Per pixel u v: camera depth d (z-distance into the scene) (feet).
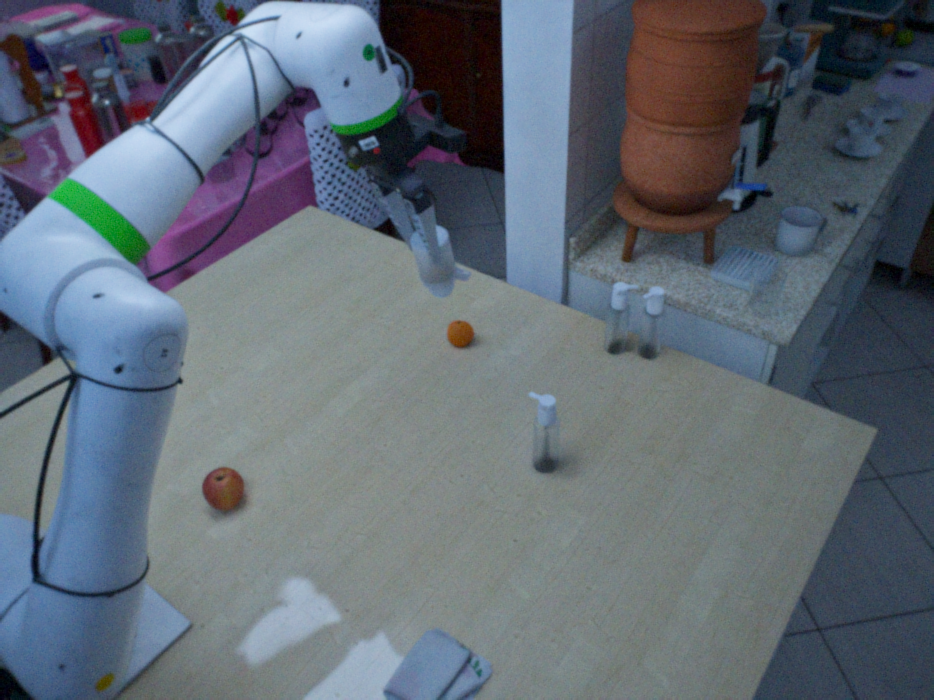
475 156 12.911
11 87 8.817
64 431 4.862
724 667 3.507
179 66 8.675
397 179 3.485
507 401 4.874
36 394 2.575
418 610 3.799
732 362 5.300
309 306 5.732
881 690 6.080
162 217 3.084
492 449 4.575
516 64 4.942
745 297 5.226
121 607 2.863
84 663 2.843
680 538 4.041
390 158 3.371
